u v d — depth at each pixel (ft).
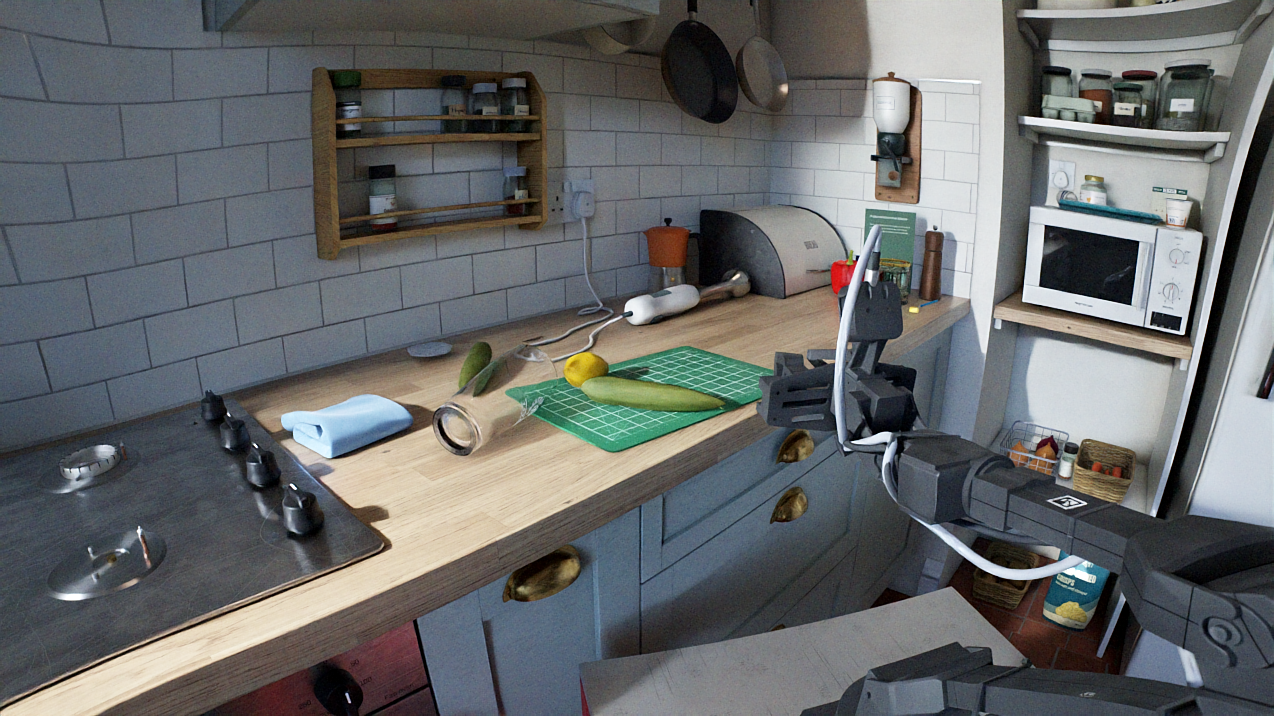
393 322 3.596
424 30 3.229
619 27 4.070
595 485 2.136
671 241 4.720
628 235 4.868
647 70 4.641
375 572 1.624
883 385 1.722
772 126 5.977
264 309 2.998
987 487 1.199
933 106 4.900
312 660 1.410
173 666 1.162
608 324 3.977
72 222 2.175
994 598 5.742
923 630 2.280
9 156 1.987
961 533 6.049
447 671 1.920
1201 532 0.778
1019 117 4.920
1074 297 4.690
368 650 1.671
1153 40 4.574
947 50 4.691
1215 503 3.550
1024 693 1.054
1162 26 4.199
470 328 3.998
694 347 3.657
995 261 4.902
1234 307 3.674
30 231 2.072
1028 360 6.251
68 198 2.146
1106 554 0.887
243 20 2.349
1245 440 3.371
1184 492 4.061
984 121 4.661
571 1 2.816
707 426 2.604
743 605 3.397
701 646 2.281
